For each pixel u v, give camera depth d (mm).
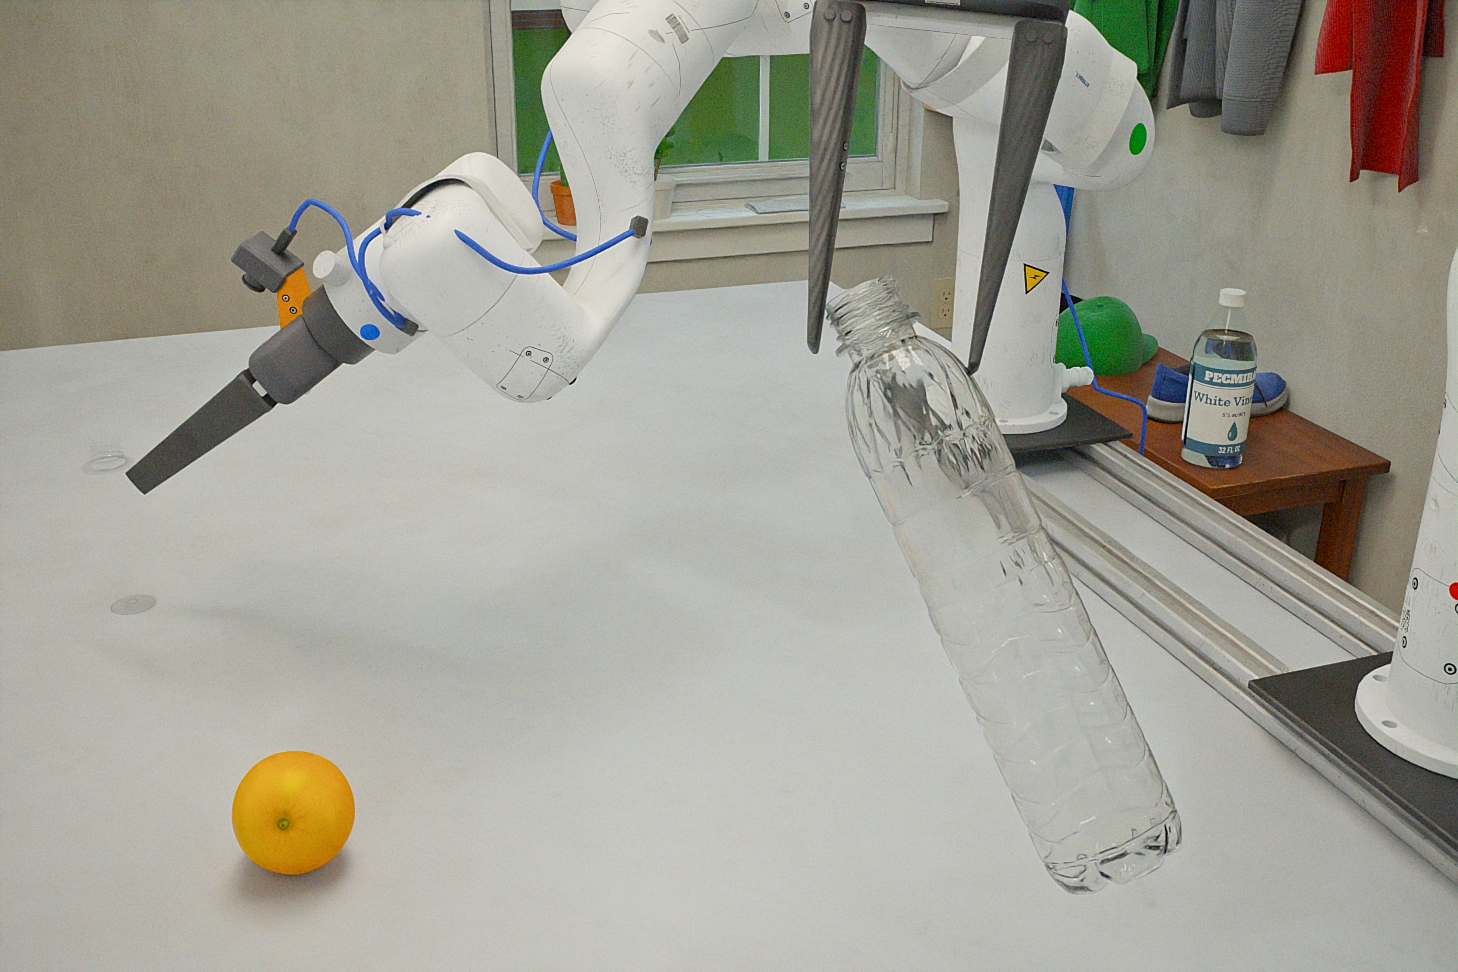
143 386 1510
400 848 782
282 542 1149
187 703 920
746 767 857
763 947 710
